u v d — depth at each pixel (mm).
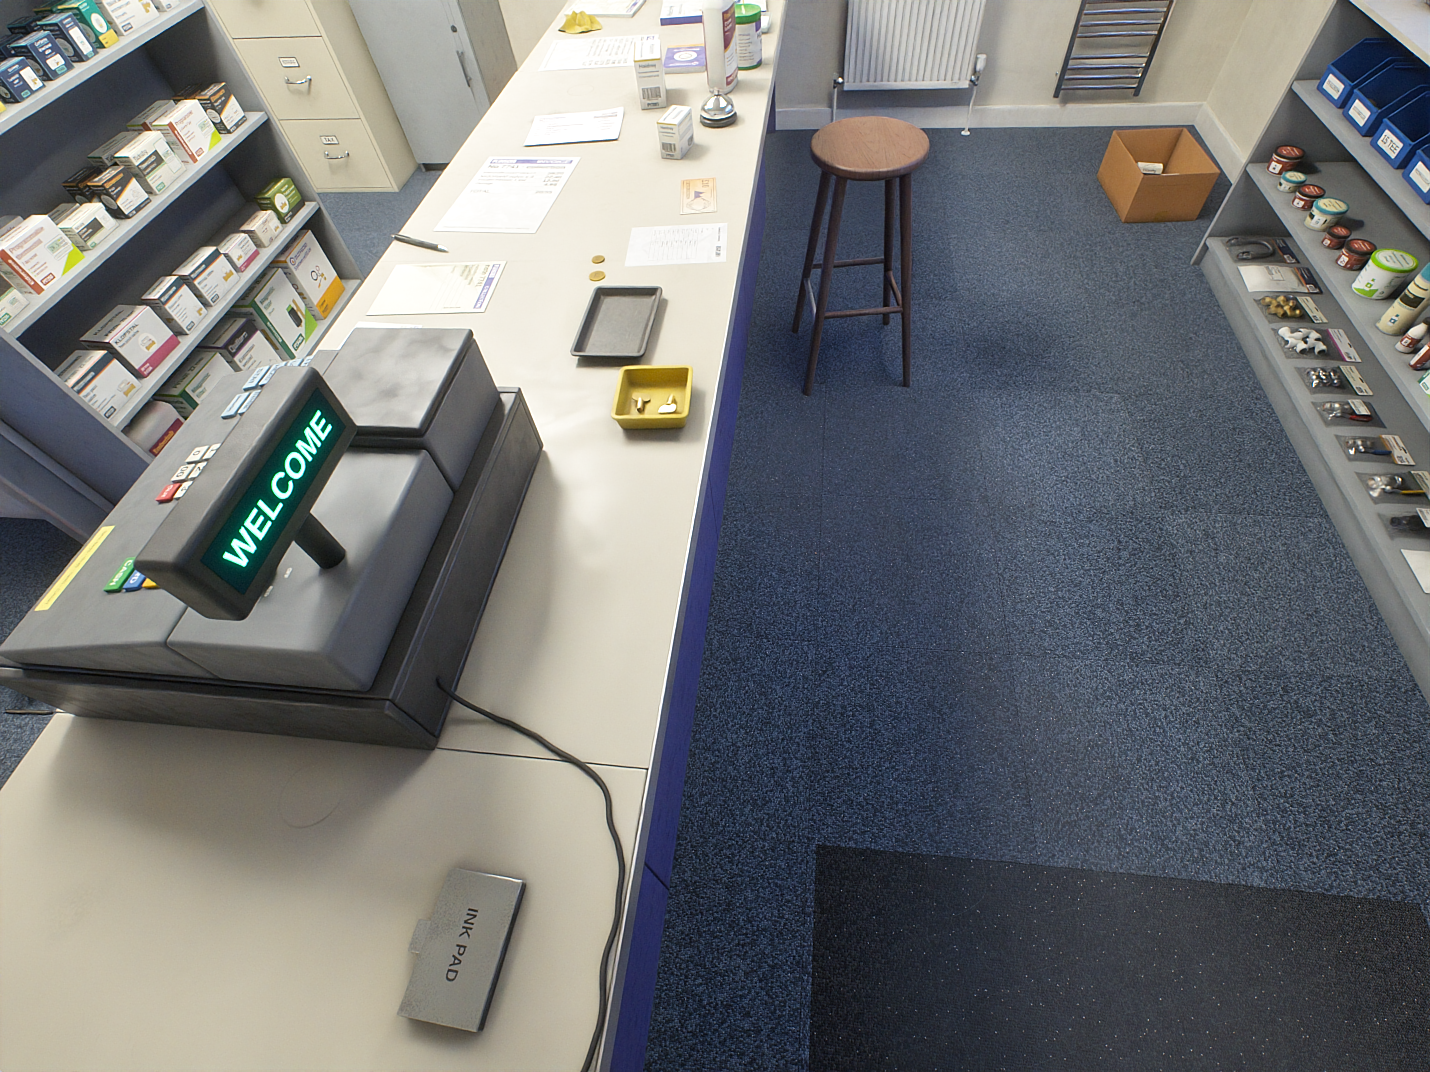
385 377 695
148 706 650
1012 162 3168
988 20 3044
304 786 659
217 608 464
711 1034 1289
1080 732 1585
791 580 1881
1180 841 1435
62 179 1871
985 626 1763
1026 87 3242
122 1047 542
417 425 649
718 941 1380
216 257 2073
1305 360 2104
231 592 467
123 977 571
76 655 594
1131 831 1453
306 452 530
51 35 1606
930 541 1930
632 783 643
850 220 2948
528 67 1721
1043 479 2037
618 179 1340
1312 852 1408
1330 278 1910
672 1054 1274
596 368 1001
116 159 1812
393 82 3110
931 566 1880
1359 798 1464
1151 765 1531
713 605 1849
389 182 3325
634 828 619
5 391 1671
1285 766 1512
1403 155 1739
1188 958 1314
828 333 2499
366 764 668
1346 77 2030
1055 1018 1271
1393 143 1770
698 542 1504
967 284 2628
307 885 605
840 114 3416
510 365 1018
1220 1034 1243
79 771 682
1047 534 1920
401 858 614
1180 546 1869
